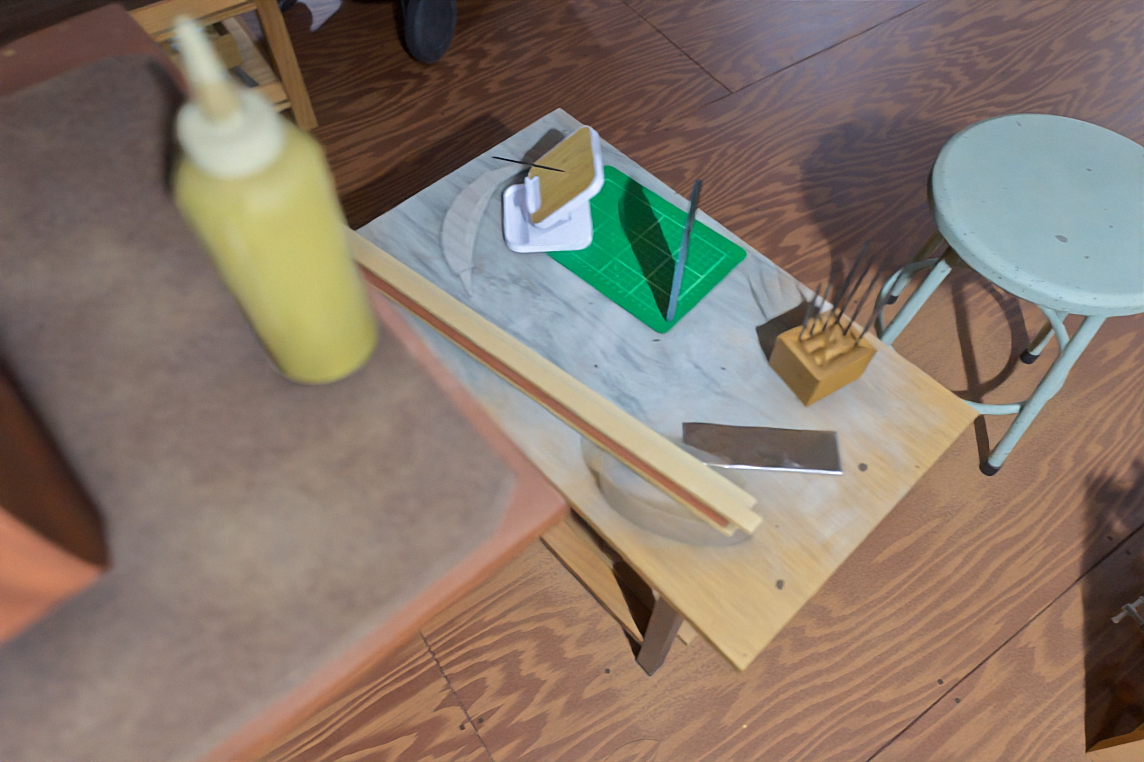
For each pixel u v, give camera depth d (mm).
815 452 855
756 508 822
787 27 2018
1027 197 1066
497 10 2045
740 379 906
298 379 467
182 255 523
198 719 372
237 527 423
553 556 1270
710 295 970
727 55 1955
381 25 2007
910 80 1910
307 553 415
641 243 1010
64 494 383
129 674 382
